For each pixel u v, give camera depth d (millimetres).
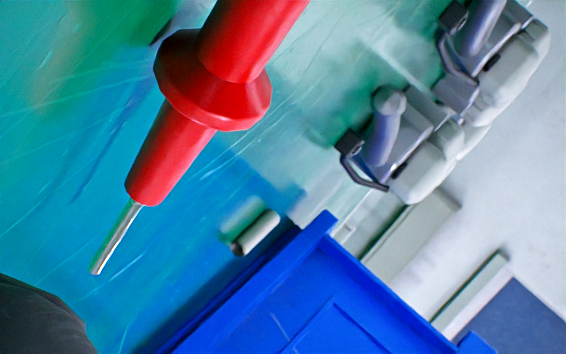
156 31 190
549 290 3305
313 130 438
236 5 182
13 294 98
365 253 3467
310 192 608
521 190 3244
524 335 3467
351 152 534
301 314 617
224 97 189
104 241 217
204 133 197
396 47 462
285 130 381
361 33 364
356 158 590
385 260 3406
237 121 190
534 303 3426
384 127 522
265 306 606
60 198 216
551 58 3105
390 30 413
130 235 296
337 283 650
